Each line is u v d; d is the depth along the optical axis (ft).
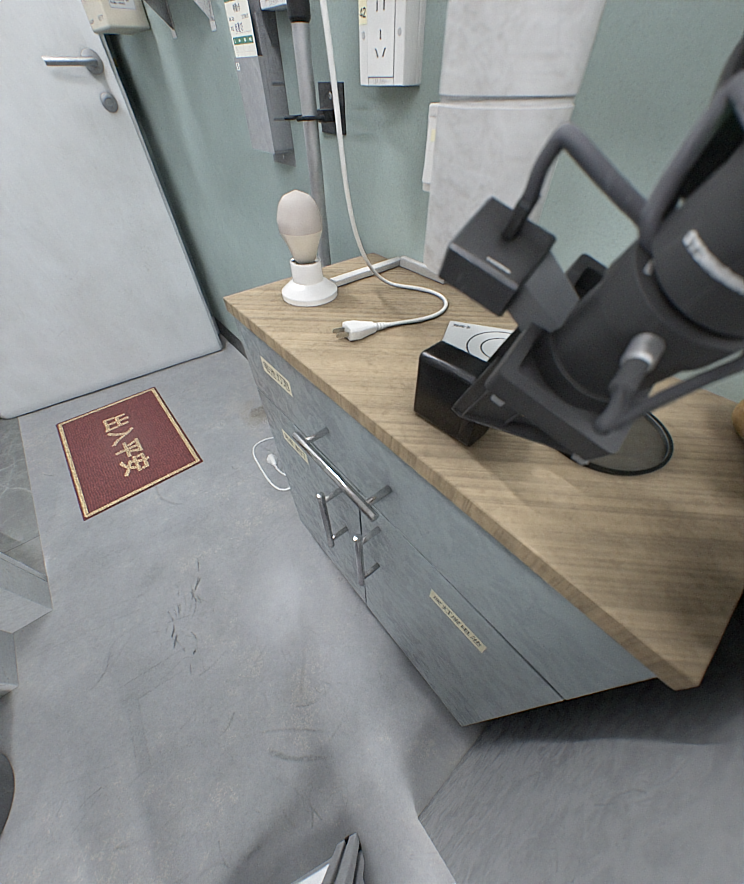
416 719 2.482
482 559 1.013
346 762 2.330
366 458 1.321
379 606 2.459
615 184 0.410
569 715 1.359
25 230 3.732
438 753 2.357
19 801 2.217
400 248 1.941
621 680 0.791
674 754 0.731
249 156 2.679
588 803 0.849
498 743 1.888
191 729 2.454
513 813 1.135
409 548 1.433
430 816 1.927
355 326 1.379
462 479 0.926
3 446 4.366
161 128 3.758
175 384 5.215
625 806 0.737
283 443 2.302
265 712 2.517
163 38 2.816
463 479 0.926
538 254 0.544
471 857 1.150
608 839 0.707
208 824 2.142
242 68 2.019
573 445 0.589
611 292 0.455
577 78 0.632
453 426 0.987
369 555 1.987
